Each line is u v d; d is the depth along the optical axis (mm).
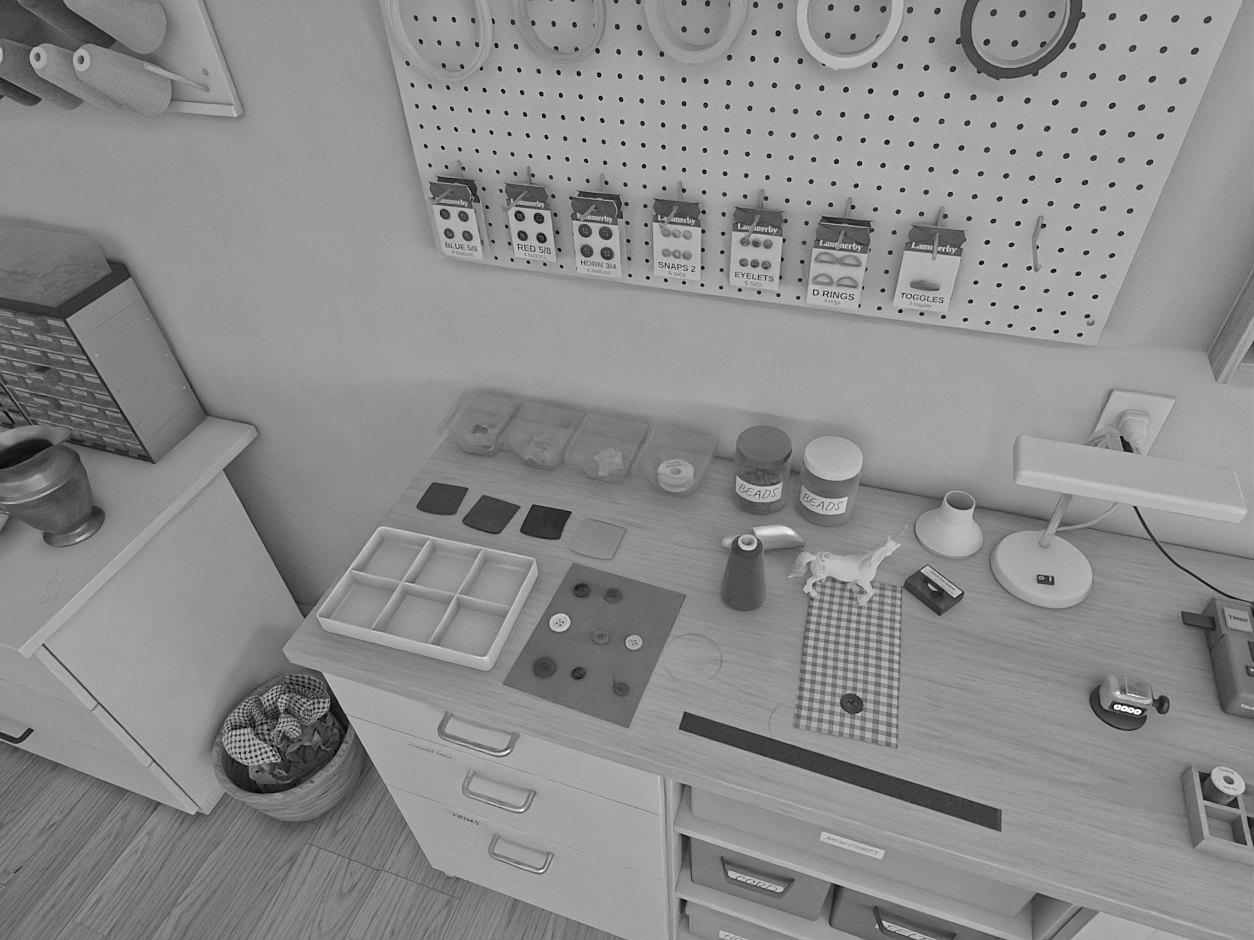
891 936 1120
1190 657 971
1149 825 829
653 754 912
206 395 1645
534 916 1619
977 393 1052
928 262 910
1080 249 863
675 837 1179
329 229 1234
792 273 994
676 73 879
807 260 976
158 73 1042
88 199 1369
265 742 1659
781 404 1171
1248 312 831
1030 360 997
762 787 878
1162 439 1009
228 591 1729
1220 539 1078
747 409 1198
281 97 1102
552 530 1170
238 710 1690
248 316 1435
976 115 810
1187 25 707
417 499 1238
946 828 836
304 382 1509
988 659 982
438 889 1665
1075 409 1021
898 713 935
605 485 1242
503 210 1073
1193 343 917
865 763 892
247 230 1293
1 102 1284
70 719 1550
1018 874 802
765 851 1096
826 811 855
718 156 926
